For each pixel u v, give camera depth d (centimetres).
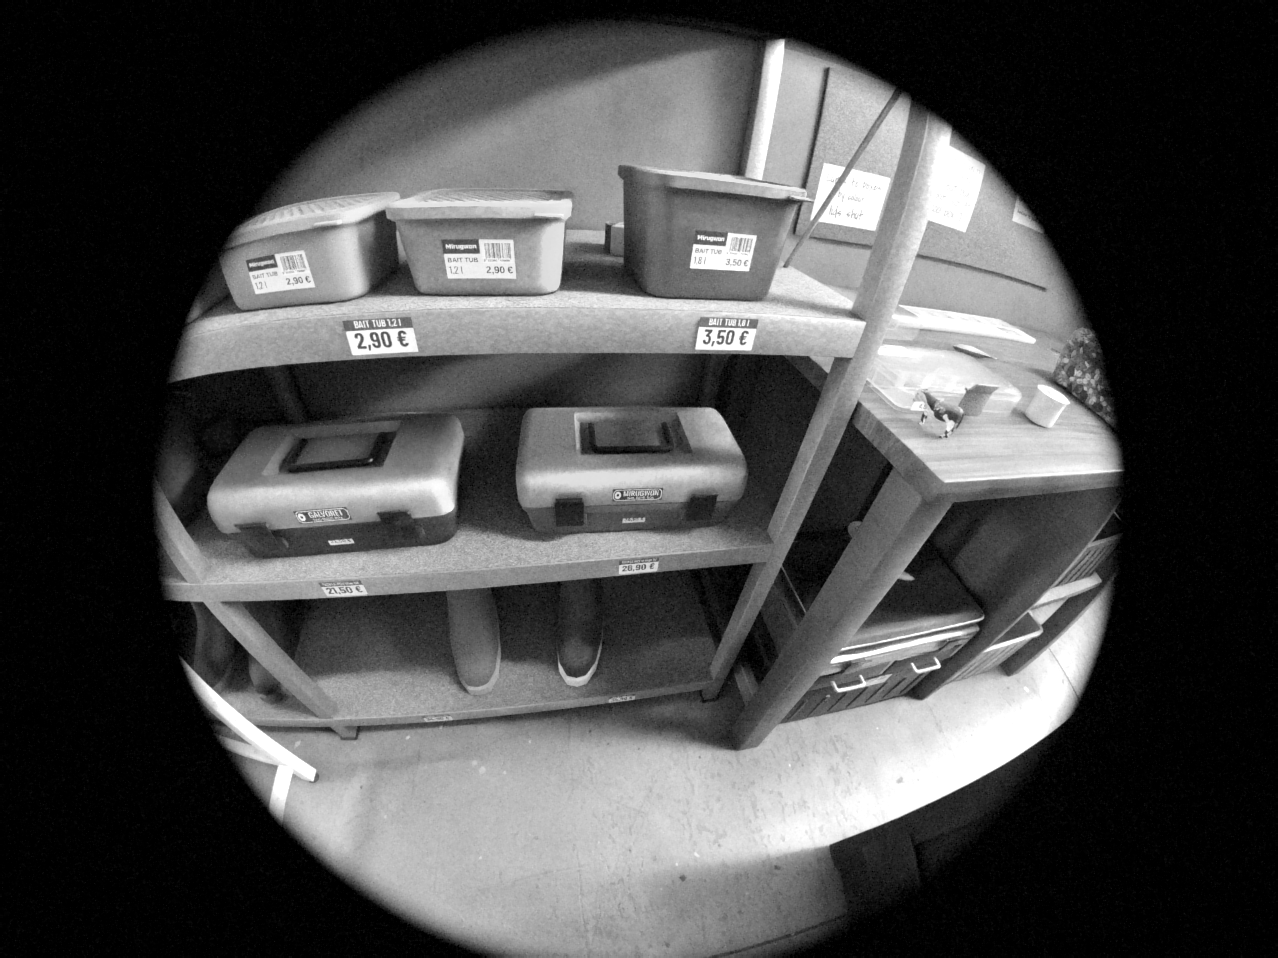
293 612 91.0
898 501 45.7
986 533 87.8
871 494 125.9
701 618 109.7
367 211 33.1
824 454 54.2
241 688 82.3
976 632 90.5
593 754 93.5
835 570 57.8
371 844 73.6
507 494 69.3
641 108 59.1
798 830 83.4
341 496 49.8
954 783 90.2
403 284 40.1
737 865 78.0
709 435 63.6
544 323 37.1
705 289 40.8
